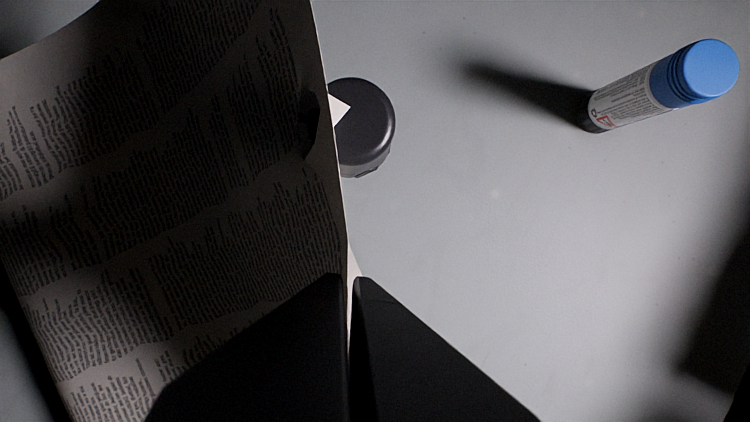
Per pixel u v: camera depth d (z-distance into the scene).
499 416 0.071
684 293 0.301
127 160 0.221
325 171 0.127
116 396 0.232
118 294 0.229
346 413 0.067
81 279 0.230
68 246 0.230
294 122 0.141
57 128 0.228
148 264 0.225
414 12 0.291
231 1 0.162
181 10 0.187
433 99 0.291
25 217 0.231
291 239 0.159
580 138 0.297
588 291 0.297
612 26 0.299
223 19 0.168
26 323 0.275
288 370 0.074
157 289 0.225
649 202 0.300
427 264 0.290
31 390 0.274
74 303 0.231
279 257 0.170
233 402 0.065
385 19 0.290
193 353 0.226
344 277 0.127
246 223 0.184
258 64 0.154
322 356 0.079
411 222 0.290
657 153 0.301
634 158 0.300
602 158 0.298
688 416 0.301
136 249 0.225
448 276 0.291
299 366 0.075
